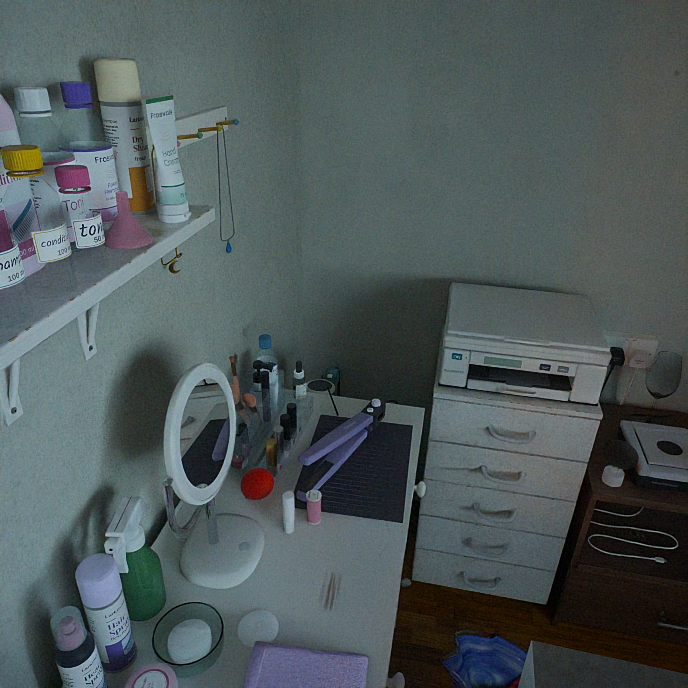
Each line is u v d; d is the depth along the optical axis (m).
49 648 0.728
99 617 0.690
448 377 1.384
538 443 1.391
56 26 0.610
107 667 0.738
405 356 1.821
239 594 0.851
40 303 0.477
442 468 1.483
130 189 0.688
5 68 0.550
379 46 1.428
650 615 1.531
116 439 0.826
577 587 1.536
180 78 0.882
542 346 1.305
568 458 1.395
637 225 1.505
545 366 1.318
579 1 1.307
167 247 0.637
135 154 0.673
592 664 0.697
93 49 0.673
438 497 1.531
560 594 1.584
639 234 1.514
